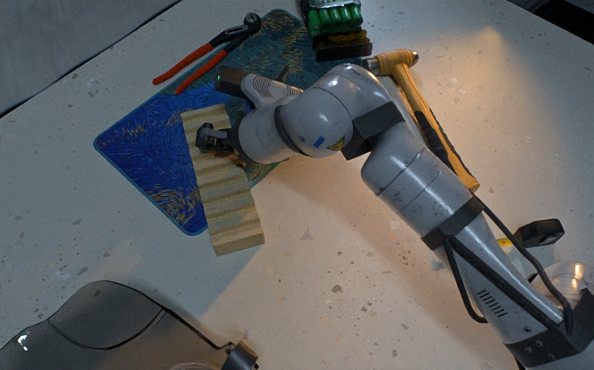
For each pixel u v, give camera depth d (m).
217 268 0.736
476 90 0.907
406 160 0.481
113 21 0.943
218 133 0.696
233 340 0.683
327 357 0.670
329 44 0.924
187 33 0.989
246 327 0.692
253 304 0.708
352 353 0.673
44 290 0.722
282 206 0.788
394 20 1.003
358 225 0.770
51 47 0.881
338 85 0.497
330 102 0.485
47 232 0.769
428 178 0.479
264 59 0.949
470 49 0.960
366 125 0.493
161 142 0.852
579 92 0.902
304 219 0.776
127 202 0.795
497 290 0.463
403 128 0.497
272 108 0.586
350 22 0.952
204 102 0.896
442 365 0.664
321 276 0.729
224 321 0.696
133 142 0.853
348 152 0.525
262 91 0.655
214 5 1.030
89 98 0.906
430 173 0.480
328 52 0.925
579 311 0.443
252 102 0.708
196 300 0.712
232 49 0.957
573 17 2.056
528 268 0.732
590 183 0.805
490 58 0.947
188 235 0.764
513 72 0.928
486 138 0.852
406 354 0.671
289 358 0.670
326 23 0.944
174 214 0.781
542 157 0.831
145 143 0.851
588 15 2.061
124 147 0.847
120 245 0.757
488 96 0.899
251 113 0.641
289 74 0.929
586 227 0.765
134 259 0.745
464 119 0.873
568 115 0.876
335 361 0.668
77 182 0.815
